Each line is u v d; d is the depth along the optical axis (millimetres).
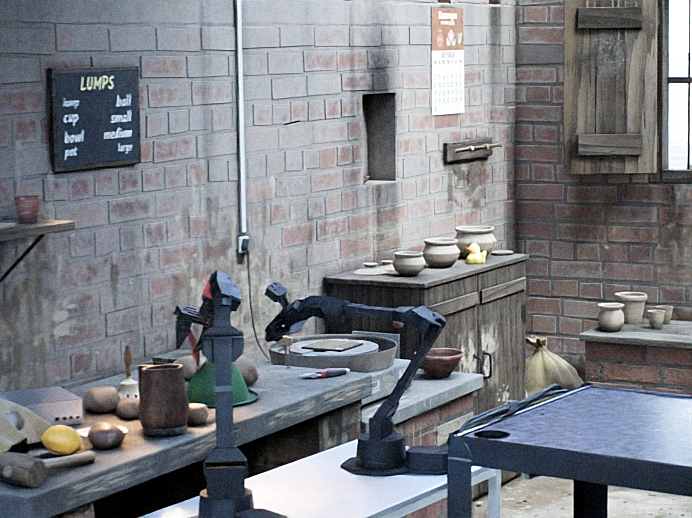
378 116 6894
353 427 5230
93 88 5147
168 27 5494
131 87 5310
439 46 7156
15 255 4899
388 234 6842
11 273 4887
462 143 7346
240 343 4069
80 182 5138
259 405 4814
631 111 7502
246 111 5910
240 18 5829
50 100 4990
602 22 7459
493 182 7697
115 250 5301
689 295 7565
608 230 7714
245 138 5912
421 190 7083
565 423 3283
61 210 5066
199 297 5711
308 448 5085
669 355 7113
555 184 7815
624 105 7504
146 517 4150
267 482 4465
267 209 6054
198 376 4833
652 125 7495
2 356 4866
